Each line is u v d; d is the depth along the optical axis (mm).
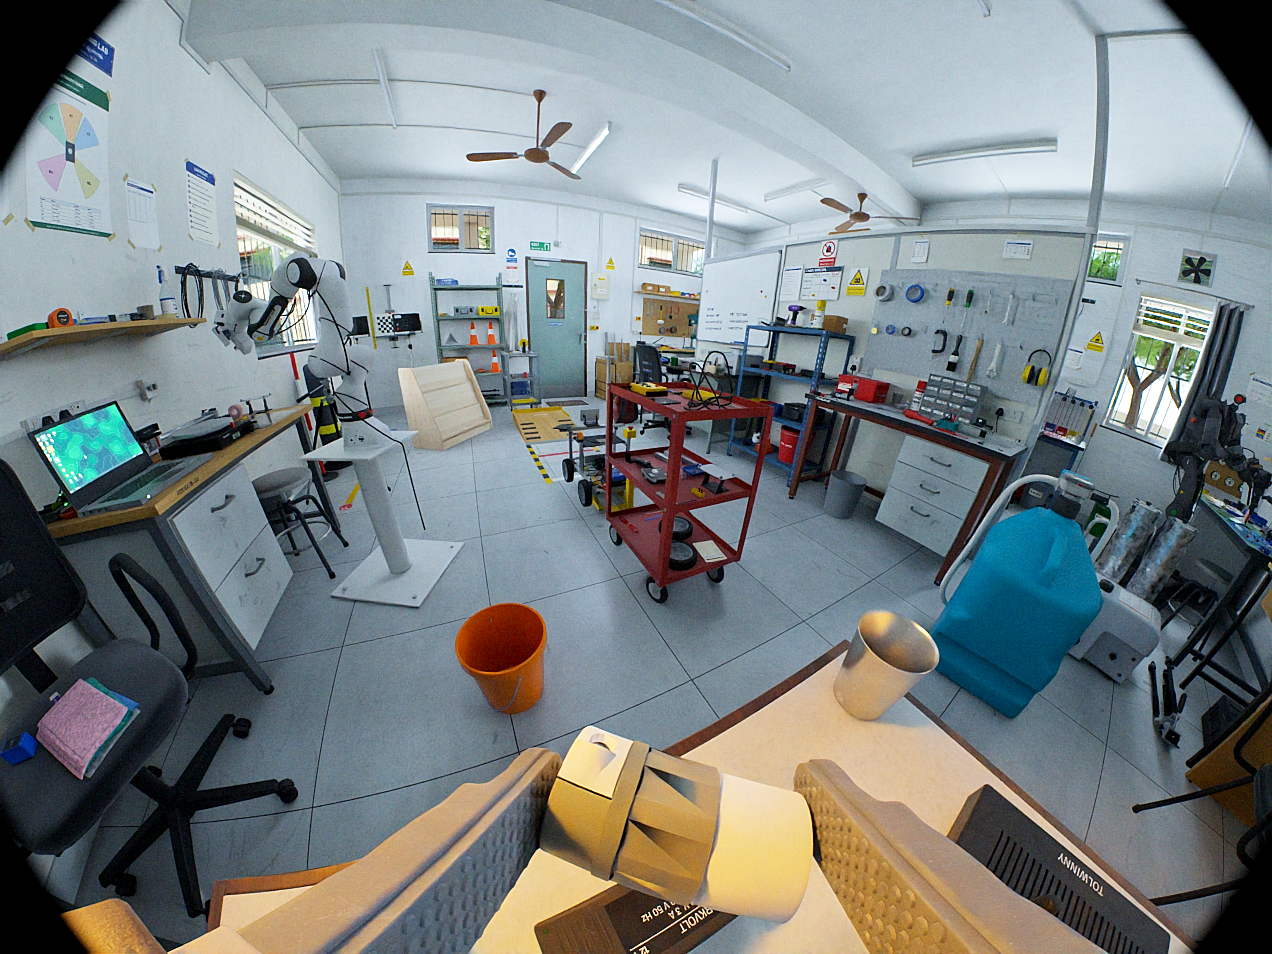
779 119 1934
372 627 1164
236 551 810
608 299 5002
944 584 1258
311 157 2038
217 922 75
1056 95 869
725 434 3456
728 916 127
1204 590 810
